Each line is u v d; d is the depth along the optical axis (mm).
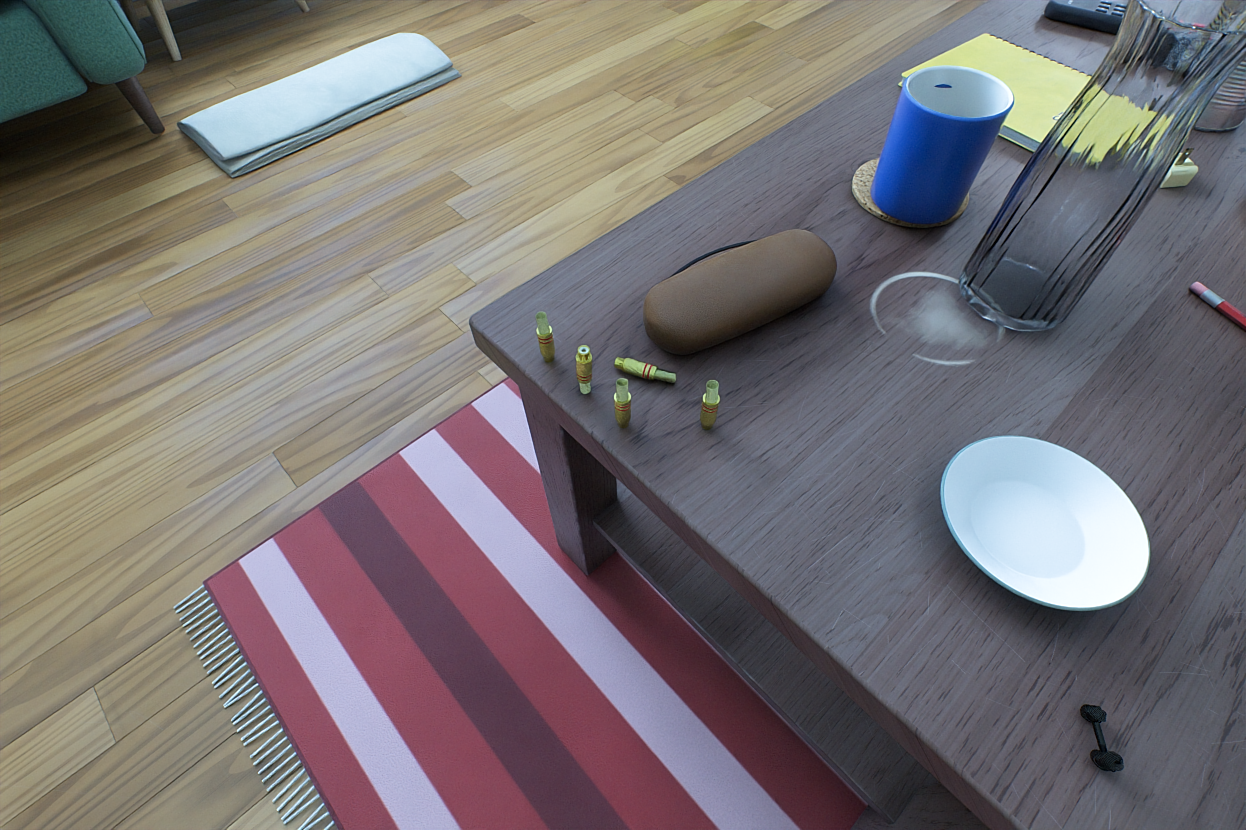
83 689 748
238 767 698
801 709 587
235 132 1358
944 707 321
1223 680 326
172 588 818
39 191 1327
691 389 442
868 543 373
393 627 778
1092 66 690
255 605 797
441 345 1054
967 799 313
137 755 706
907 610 350
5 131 1465
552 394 442
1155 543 370
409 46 1562
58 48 1223
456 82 1558
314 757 696
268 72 1605
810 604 353
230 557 842
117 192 1320
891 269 509
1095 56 703
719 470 404
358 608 792
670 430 423
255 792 684
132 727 723
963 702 322
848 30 1679
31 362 1049
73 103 1533
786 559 369
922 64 676
